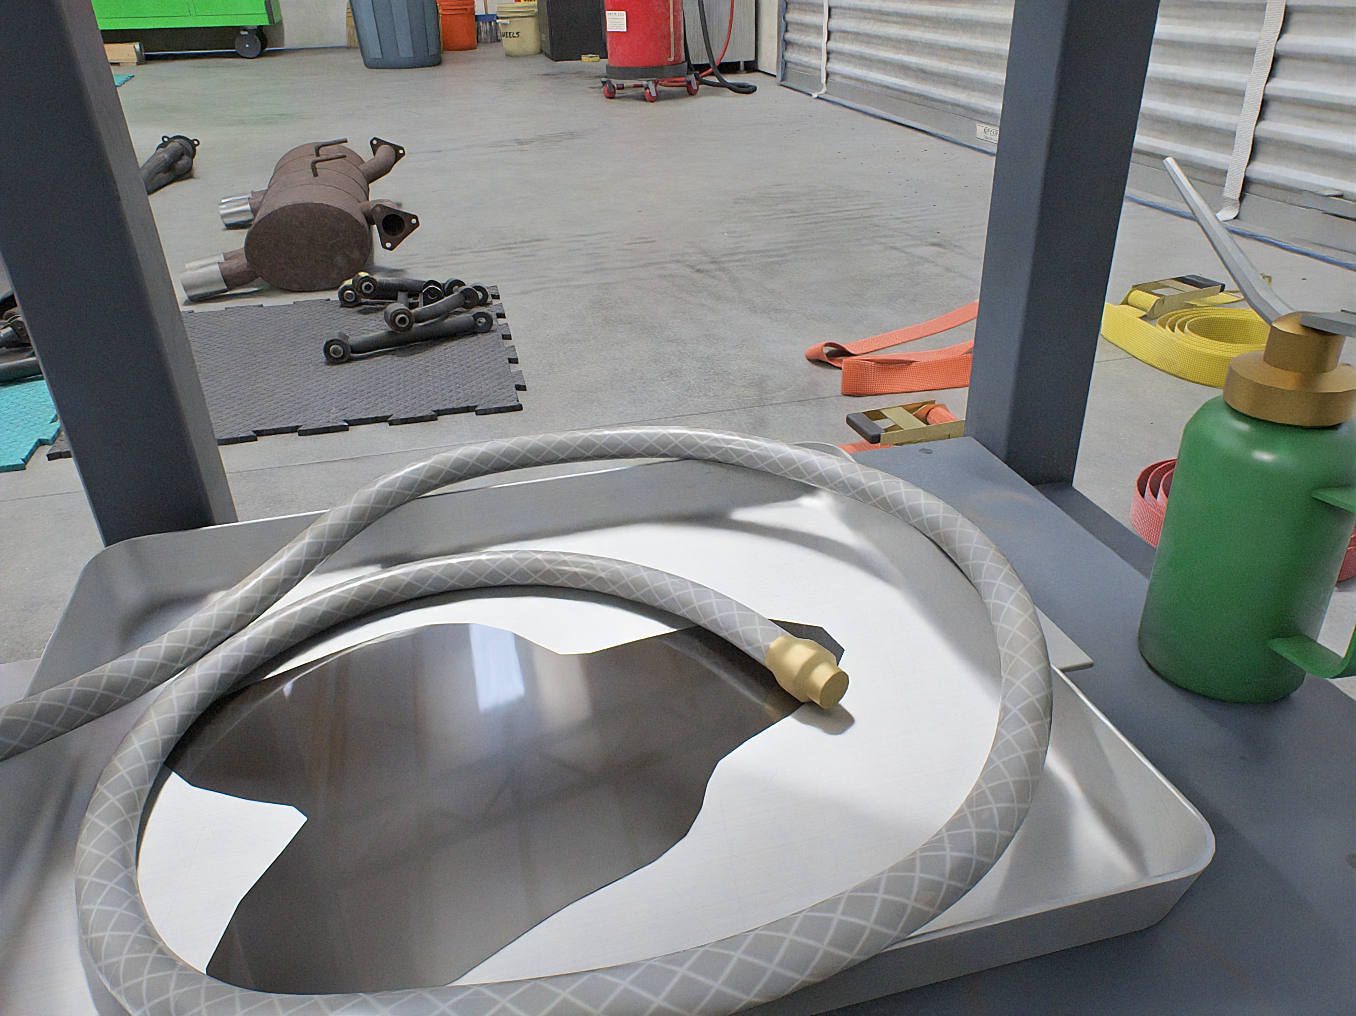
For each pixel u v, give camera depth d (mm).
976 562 405
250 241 1925
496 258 2171
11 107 401
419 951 307
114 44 6334
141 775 359
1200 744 379
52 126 406
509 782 367
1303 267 1907
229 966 305
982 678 406
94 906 306
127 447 469
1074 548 501
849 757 373
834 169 2892
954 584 429
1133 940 307
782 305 1827
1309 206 1938
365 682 420
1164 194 2359
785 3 4504
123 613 467
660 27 4142
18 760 357
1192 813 308
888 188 2648
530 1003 238
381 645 443
